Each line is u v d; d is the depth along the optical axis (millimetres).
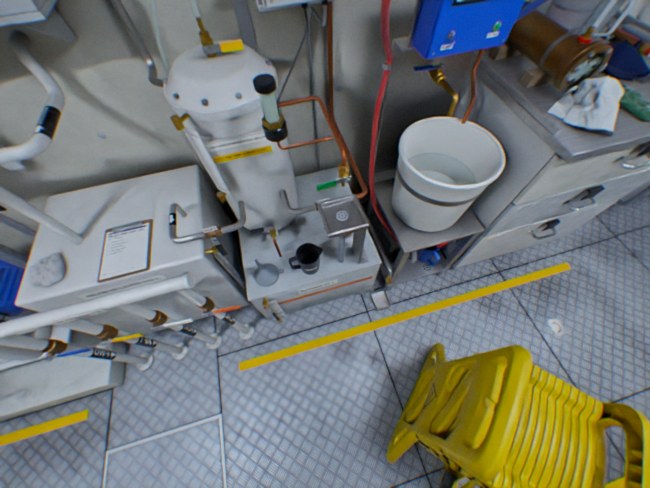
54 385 1190
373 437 1145
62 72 779
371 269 1123
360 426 1166
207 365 1305
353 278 1155
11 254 927
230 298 1260
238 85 615
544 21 807
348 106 1138
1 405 1156
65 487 1091
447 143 1033
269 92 485
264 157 776
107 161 1044
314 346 1334
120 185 1077
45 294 852
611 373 1240
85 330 824
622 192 1150
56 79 789
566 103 795
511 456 563
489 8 639
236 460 1119
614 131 749
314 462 1109
